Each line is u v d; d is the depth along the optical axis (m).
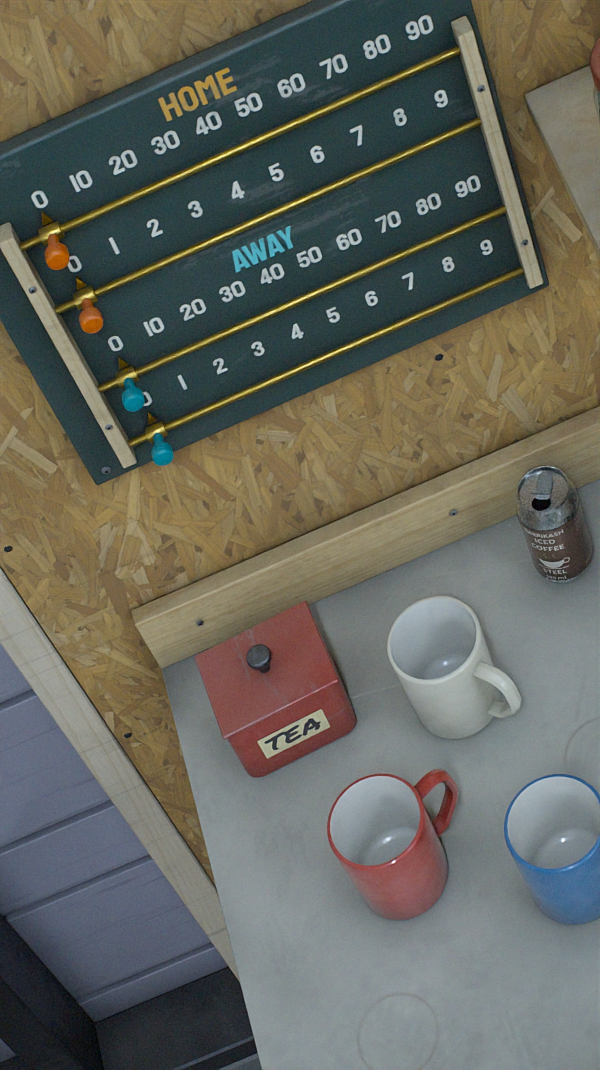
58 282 1.522
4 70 1.399
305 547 1.810
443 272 1.617
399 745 1.755
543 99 1.519
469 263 1.618
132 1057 2.486
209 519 1.776
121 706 1.929
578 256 1.667
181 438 1.673
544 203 1.616
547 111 1.511
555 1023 1.580
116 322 1.565
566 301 1.700
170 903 2.383
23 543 1.736
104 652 1.866
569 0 1.482
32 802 2.173
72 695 1.898
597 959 1.598
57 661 1.858
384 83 1.453
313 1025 1.639
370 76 1.463
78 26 1.389
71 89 1.424
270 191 1.513
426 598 1.712
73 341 1.557
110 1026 2.517
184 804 2.069
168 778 2.030
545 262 1.662
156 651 1.852
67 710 1.912
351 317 1.626
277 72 1.439
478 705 1.709
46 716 2.076
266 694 1.726
